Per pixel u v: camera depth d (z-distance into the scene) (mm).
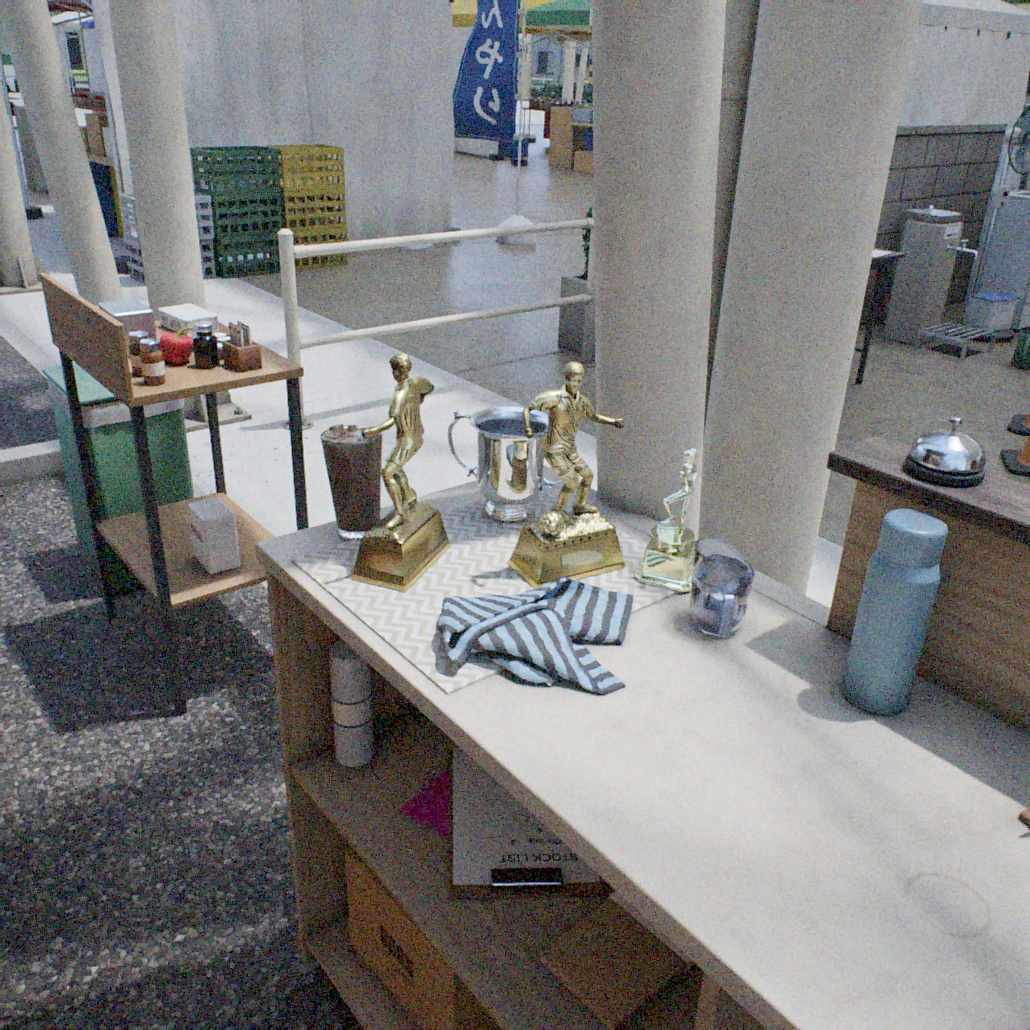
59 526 3336
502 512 1423
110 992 1689
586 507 1290
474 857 1342
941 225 5562
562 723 1003
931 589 965
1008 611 998
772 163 1485
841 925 776
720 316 1684
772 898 800
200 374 2176
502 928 1241
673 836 861
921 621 980
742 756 964
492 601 1155
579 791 910
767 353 1592
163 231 3897
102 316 2010
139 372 2136
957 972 739
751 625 1191
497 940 1223
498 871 1307
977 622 1028
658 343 1335
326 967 1633
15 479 3637
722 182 1673
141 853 1985
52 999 1674
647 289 1298
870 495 1095
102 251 3773
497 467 1373
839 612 1171
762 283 1557
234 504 2795
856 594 1144
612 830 865
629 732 993
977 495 960
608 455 1464
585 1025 1119
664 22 1135
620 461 1448
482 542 1366
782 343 1576
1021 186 6340
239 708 2432
